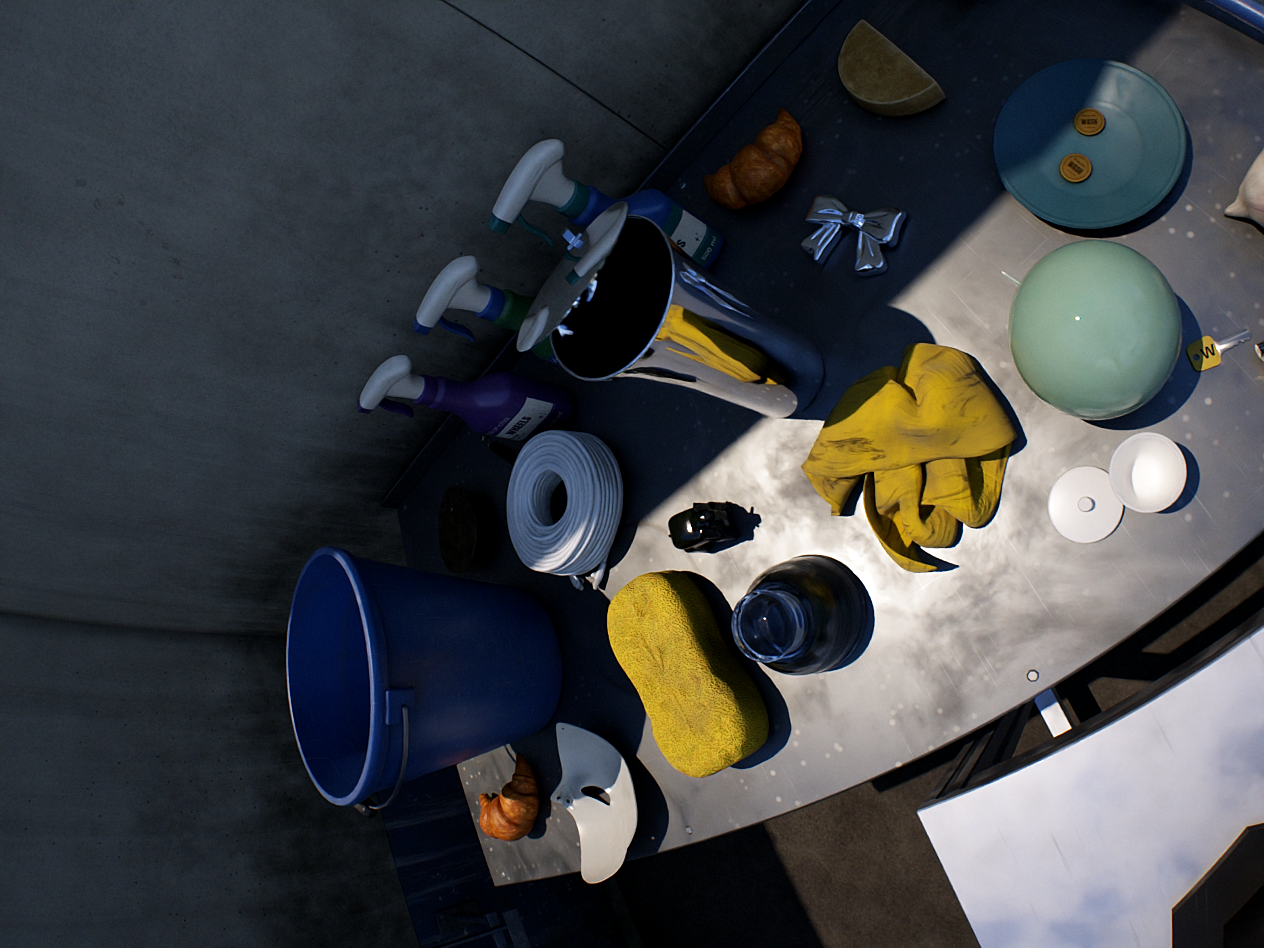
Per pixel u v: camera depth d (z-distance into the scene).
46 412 0.588
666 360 0.375
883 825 0.952
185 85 0.433
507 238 0.717
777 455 0.540
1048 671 0.332
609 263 0.441
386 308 0.721
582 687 0.625
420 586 0.582
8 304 0.473
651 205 0.571
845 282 0.534
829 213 0.546
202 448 0.756
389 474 0.972
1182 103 0.339
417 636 0.518
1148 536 0.311
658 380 0.399
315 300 0.667
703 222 0.619
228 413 0.732
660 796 0.516
